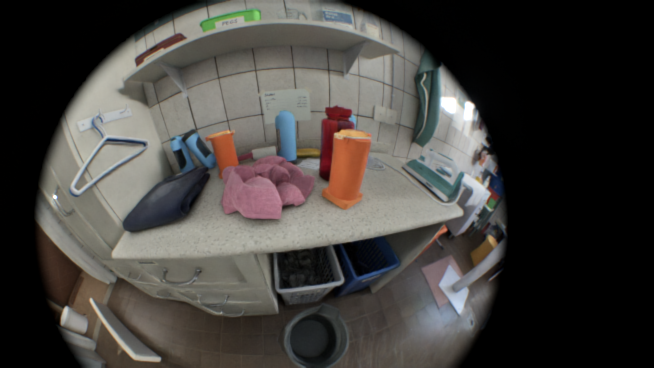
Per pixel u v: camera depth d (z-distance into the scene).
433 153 0.258
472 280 0.373
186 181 0.389
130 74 0.146
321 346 0.677
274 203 0.254
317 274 0.929
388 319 0.687
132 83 0.219
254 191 0.251
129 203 0.359
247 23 0.128
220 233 0.273
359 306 0.821
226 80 0.373
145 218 0.288
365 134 0.200
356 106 0.450
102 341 0.518
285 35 0.196
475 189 0.312
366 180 0.369
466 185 0.355
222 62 0.309
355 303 0.844
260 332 0.801
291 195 0.281
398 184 0.345
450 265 0.739
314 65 0.333
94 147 0.178
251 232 0.266
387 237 0.707
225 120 0.503
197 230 0.288
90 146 0.162
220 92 0.408
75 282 0.961
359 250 0.989
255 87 0.409
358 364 0.534
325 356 0.546
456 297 0.508
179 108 0.421
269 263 0.662
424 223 0.230
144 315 0.853
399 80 0.288
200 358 0.656
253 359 0.667
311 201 0.314
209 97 0.416
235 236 0.263
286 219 0.280
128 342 0.505
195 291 0.466
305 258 0.934
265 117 0.508
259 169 0.372
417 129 0.424
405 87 0.304
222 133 0.377
